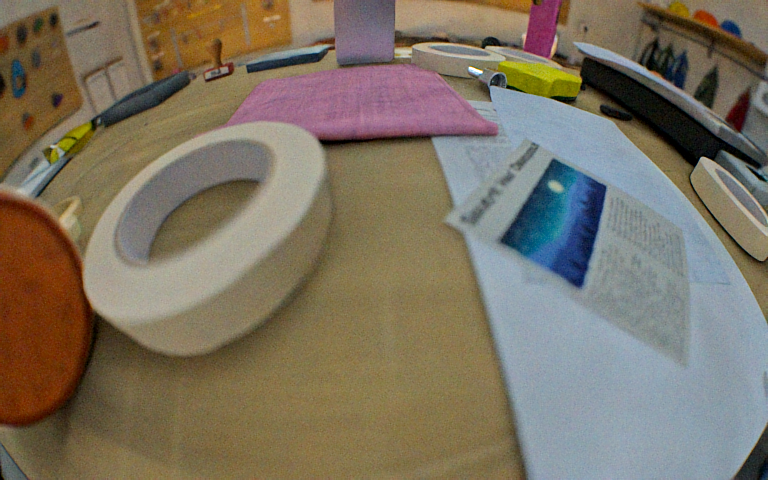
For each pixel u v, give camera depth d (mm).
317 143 111
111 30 872
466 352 76
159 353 66
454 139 160
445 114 178
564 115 212
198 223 111
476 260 98
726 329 65
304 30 1621
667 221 116
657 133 248
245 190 127
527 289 89
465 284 93
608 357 69
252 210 81
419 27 1730
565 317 81
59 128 690
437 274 96
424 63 282
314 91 217
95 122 243
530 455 51
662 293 83
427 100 198
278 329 79
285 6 1430
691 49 1093
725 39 648
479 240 104
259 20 1460
